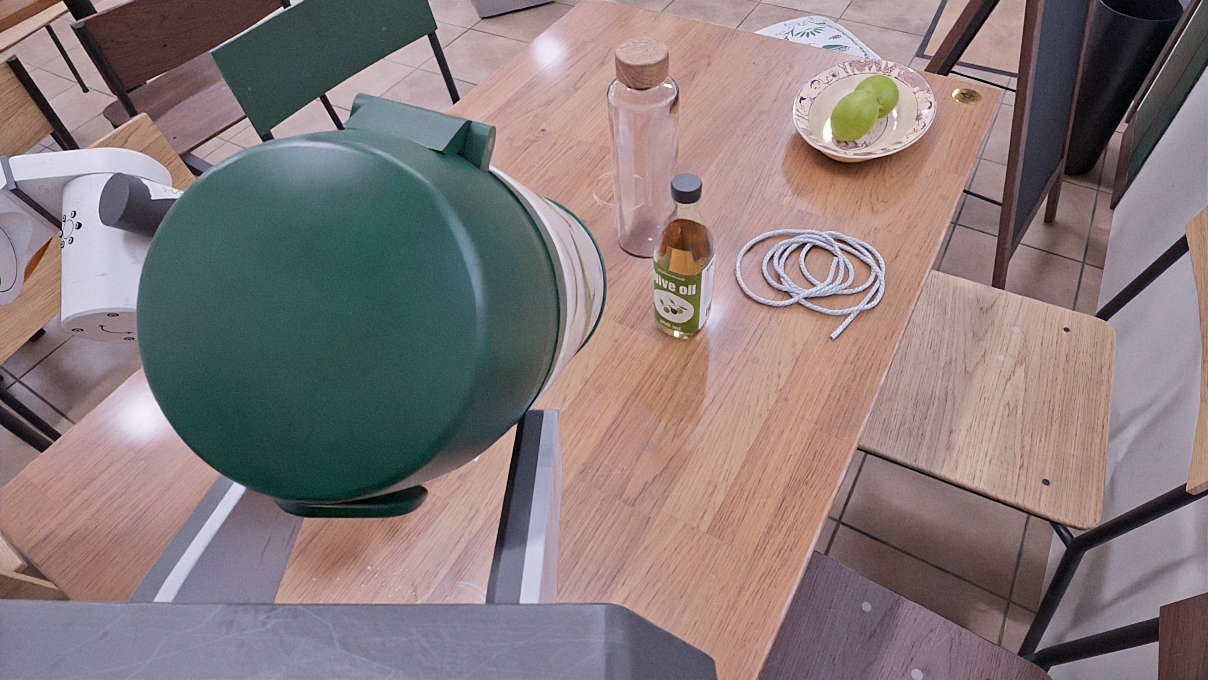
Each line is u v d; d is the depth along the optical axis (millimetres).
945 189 872
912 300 760
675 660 94
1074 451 947
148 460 695
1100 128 1849
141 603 93
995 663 786
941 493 1397
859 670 793
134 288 421
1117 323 1463
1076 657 740
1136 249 1536
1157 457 1018
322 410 100
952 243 1839
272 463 103
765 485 634
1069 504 899
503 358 109
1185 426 969
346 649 87
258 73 1210
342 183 100
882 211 854
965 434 976
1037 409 993
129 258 424
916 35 2523
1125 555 990
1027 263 1776
